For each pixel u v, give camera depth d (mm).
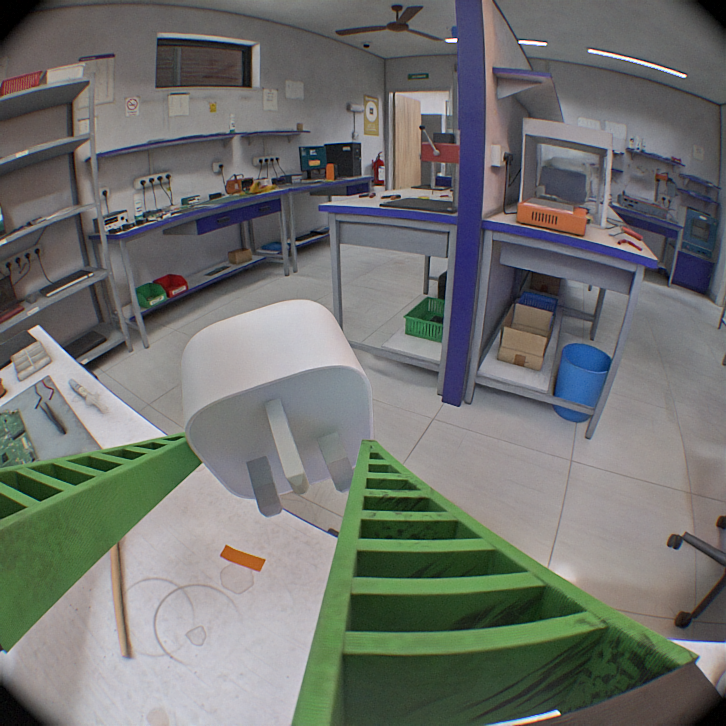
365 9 2357
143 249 2410
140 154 2084
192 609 207
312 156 3517
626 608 744
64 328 1973
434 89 4164
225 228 3070
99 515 52
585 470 1259
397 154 5088
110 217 1877
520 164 1789
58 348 550
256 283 3064
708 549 722
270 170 3299
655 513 1020
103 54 1399
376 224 1505
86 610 181
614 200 3742
